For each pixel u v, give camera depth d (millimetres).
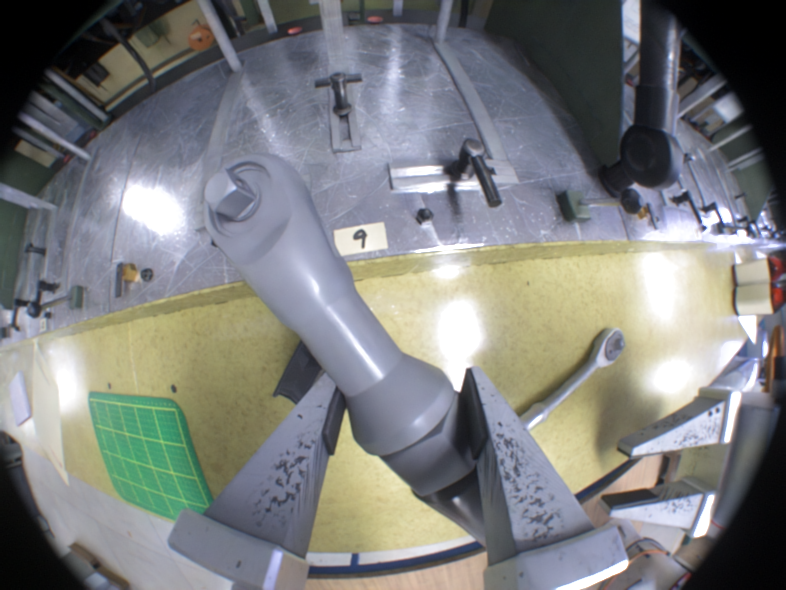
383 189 203
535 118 217
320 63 220
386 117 211
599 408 247
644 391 249
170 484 224
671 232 212
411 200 202
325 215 200
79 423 224
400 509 235
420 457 70
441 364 251
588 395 249
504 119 215
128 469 221
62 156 211
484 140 206
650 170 133
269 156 70
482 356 252
